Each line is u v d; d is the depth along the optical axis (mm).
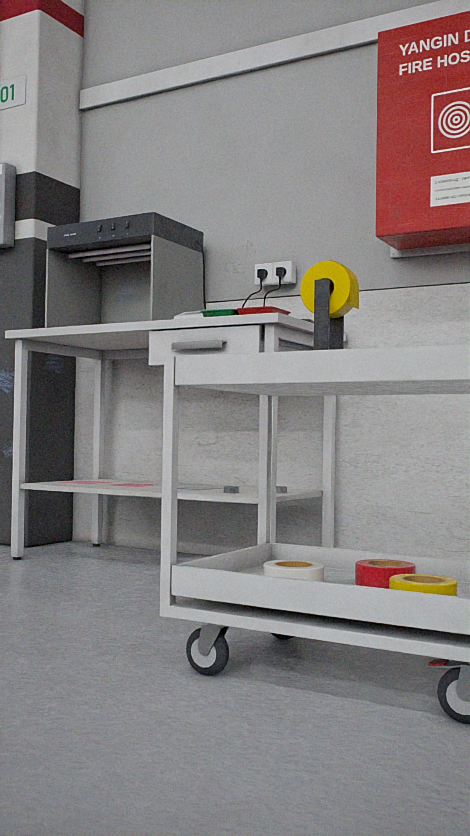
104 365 3661
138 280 3575
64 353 3442
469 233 2767
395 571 1731
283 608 1585
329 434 3085
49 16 3648
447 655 1424
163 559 1726
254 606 1722
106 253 3348
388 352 1492
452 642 1444
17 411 3218
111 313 3645
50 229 3371
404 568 1739
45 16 3626
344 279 1628
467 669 1436
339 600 1528
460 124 2693
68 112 3763
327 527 3080
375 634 1495
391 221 2805
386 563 1832
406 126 2786
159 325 2855
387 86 2823
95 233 3251
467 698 1435
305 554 2052
